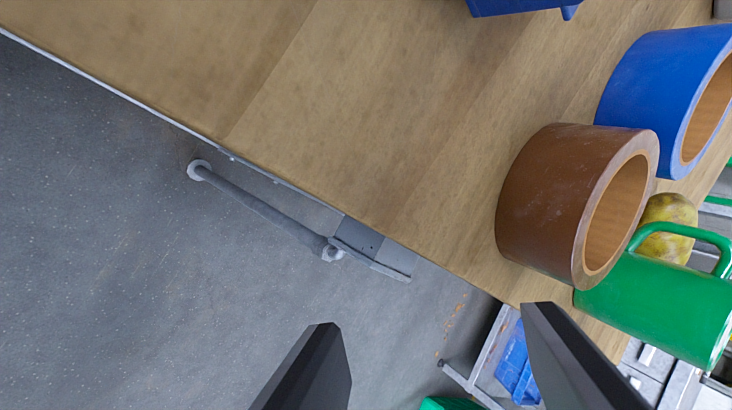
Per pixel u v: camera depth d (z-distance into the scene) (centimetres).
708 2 36.1
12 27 8.7
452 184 20.5
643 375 152.5
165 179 85.7
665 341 35.4
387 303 154.3
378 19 14.2
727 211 157.1
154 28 10.0
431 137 18.2
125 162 80.4
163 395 101.9
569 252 21.9
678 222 41.5
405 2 14.8
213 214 94.8
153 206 85.9
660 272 36.2
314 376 8.2
